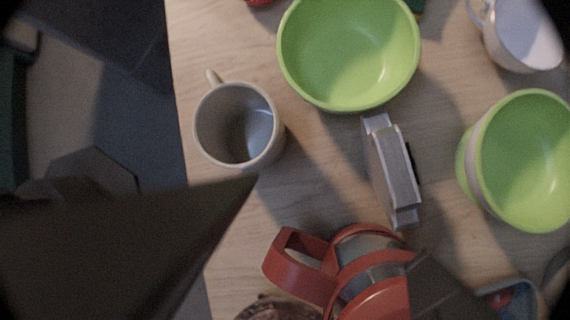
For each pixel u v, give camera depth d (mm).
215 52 347
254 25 340
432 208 301
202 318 1099
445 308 67
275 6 337
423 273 80
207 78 261
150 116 1169
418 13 290
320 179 321
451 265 295
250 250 330
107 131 1200
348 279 171
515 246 284
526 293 271
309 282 178
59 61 1267
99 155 356
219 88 246
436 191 301
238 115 328
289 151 327
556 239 275
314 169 322
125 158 1180
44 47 1292
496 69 295
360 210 313
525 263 281
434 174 302
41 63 1289
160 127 1160
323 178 320
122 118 1190
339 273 191
